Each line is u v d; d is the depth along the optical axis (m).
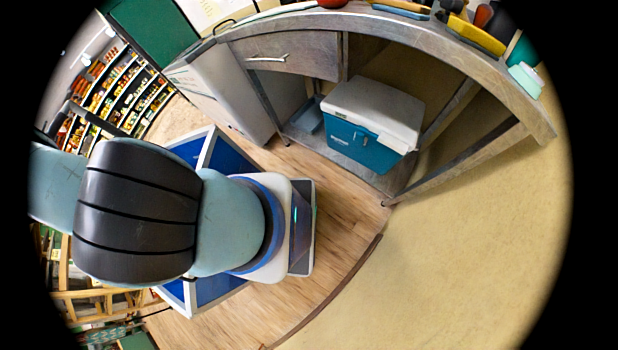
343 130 0.550
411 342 0.117
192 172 0.105
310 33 0.182
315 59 0.244
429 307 0.150
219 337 0.693
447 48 0.068
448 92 0.346
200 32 0.761
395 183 0.645
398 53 0.375
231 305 0.785
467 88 0.236
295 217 0.318
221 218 0.150
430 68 0.328
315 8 0.151
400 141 0.383
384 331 0.197
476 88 0.221
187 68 0.344
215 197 0.150
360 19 0.109
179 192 0.090
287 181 0.295
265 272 0.245
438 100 0.419
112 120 1.315
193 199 0.112
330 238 0.818
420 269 0.259
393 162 0.508
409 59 0.365
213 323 0.746
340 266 0.754
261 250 0.209
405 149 0.372
